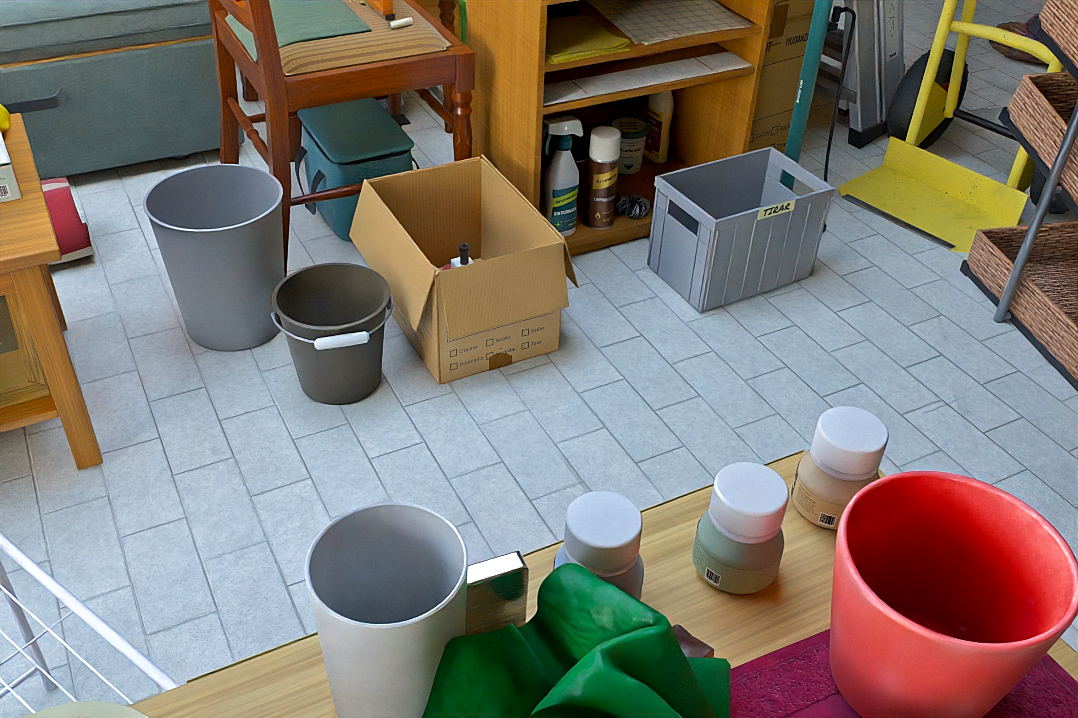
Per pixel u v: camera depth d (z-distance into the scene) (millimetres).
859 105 2588
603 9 2113
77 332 1951
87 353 1902
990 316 2095
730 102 2247
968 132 2766
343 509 1619
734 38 2068
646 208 2264
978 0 3602
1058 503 1683
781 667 529
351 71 1894
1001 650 426
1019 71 3111
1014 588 501
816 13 2102
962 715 472
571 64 1922
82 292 2053
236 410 1793
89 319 1984
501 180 1981
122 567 1514
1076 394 1907
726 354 1966
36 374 1618
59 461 1681
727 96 2251
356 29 1958
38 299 1462
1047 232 2201
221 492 1639
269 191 1901
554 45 1942
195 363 1890
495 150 2164
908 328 2052
